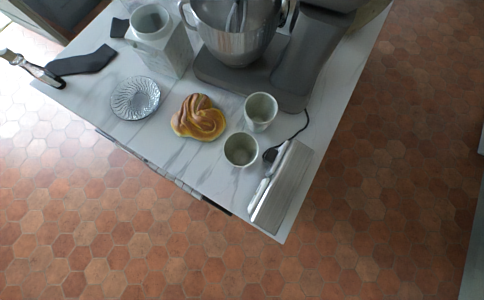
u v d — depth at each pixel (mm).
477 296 1054
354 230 1264
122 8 599
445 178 1370
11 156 1368
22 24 1607
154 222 1259
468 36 1739
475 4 1851
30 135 1414
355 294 1162
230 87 488
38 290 1144
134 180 1334
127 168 1356
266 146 479
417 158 1409
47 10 1467
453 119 1502
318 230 1261
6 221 1248
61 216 1261
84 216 1263
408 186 1350
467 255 1228
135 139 479
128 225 1252
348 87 531
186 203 1296
